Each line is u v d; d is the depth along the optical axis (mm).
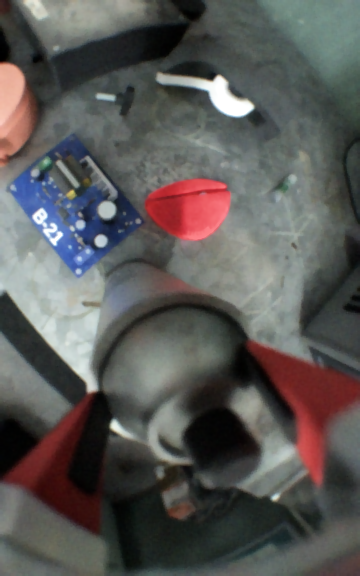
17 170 172
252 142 240
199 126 218
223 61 160
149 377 55
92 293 214
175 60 158
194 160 223
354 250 325
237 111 200
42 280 198
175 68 168
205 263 244
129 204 205
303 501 506
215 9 187
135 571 619
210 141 225
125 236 209
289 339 301
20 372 945
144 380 55
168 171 218
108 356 67
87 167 167
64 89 161
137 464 1235
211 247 244
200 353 58
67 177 163
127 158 204
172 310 70
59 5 87
